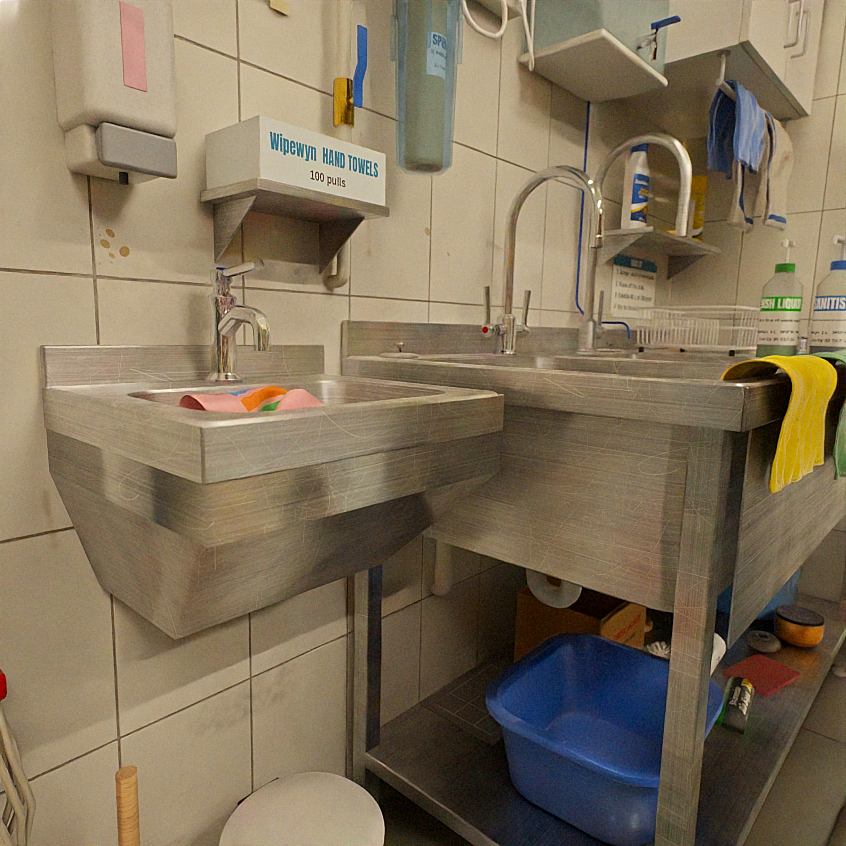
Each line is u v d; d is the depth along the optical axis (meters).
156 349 0.785
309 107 0.930
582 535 0.810
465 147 1.202
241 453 0.496
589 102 1.490
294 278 0.946
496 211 1.299
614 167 1.656
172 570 0.566
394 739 1.143
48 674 0.752
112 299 0.755
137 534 0.593
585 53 1.238
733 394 0.629
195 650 0.896
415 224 1.126
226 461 0.487
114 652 0.810
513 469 0.869
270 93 0.880
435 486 0.686
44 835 0.772
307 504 0.555
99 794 0.817
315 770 1.101
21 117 0.666
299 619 1.033
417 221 1.129
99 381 0.740
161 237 0.790
